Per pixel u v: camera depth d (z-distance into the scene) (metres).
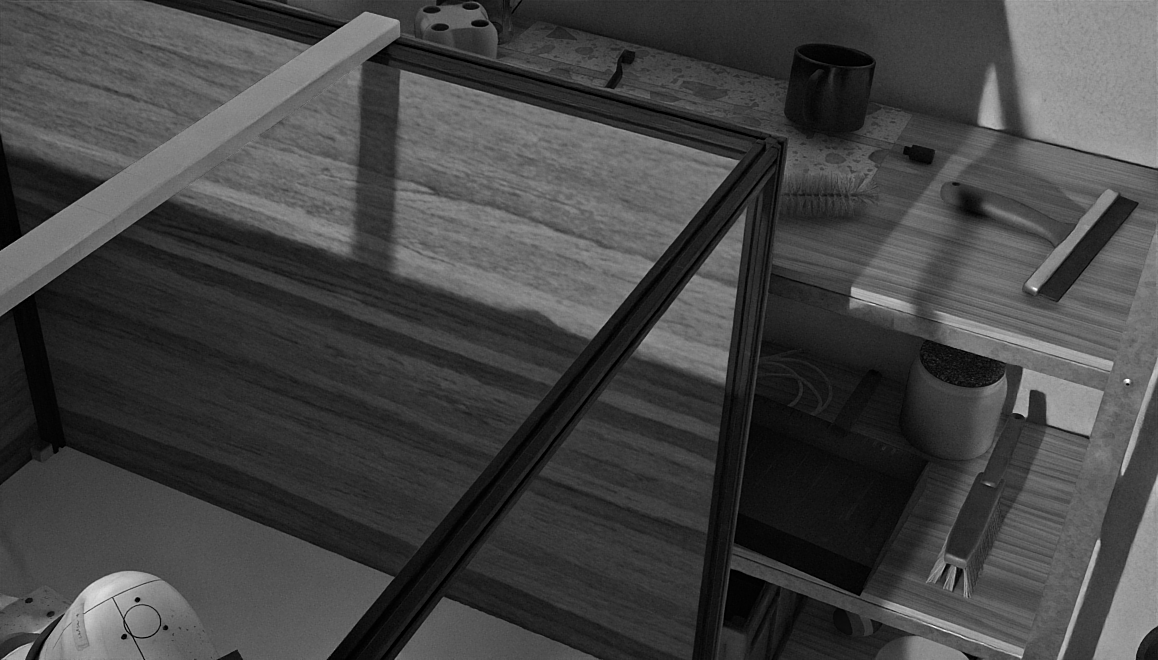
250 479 1.701
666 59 1.908
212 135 1.094
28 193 1.610
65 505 1.745
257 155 1.428
